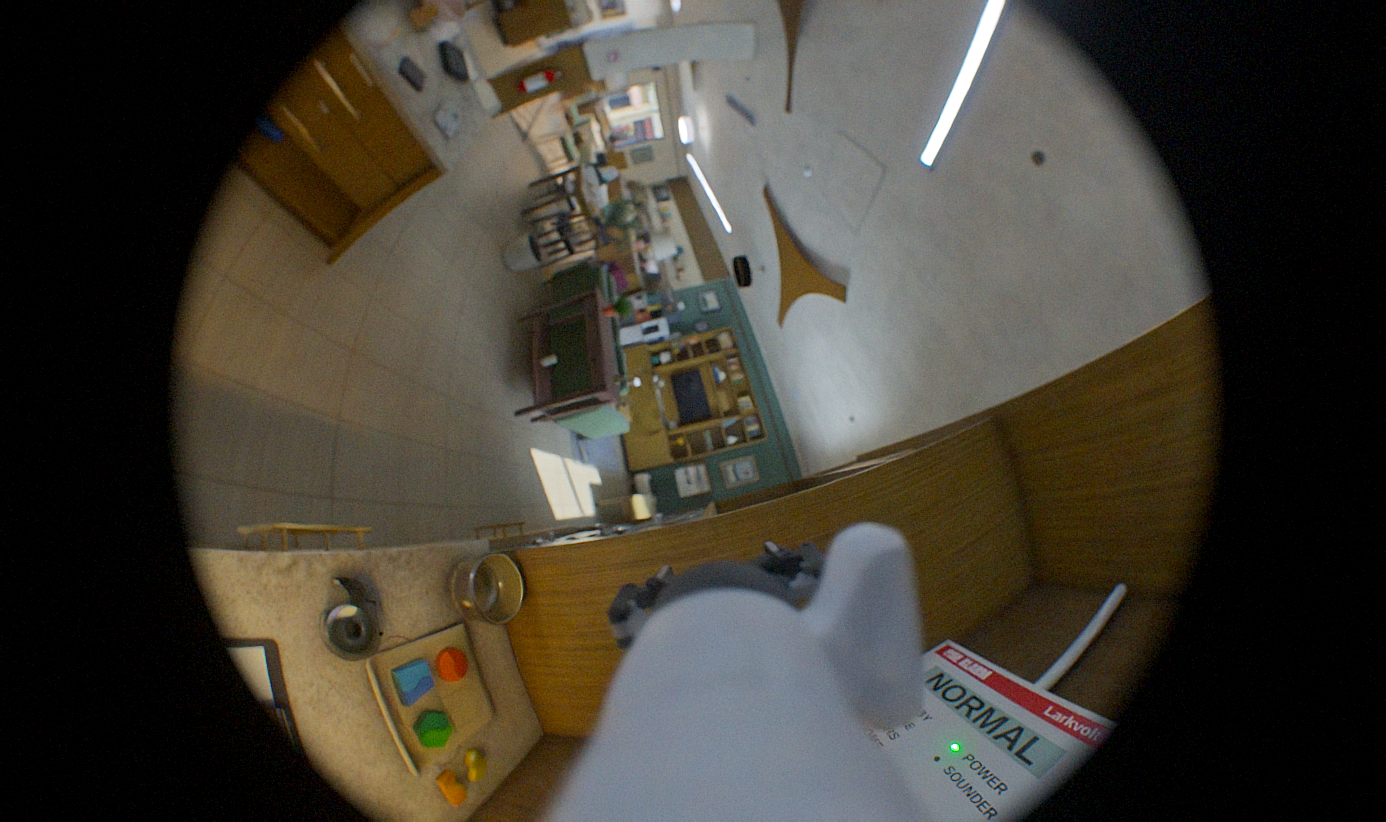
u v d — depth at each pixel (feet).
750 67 6.357
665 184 23.861
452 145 1.810
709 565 0.414
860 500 1.405
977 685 0.548
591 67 5.307
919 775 0.320
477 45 3.739
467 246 5.153
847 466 3.467
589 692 1.157
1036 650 0.585
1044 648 0.556
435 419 3.854
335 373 2.041
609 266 12.989
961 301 3.760
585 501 9.150
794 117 5.992
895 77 2.564
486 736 0.698
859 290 6.815
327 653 0.305
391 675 0.482
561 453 8.435
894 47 2.102
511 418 6.247
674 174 23.755
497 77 4.469
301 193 0.986
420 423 3.498
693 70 10.479
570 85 5.683
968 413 4.201
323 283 1.776
